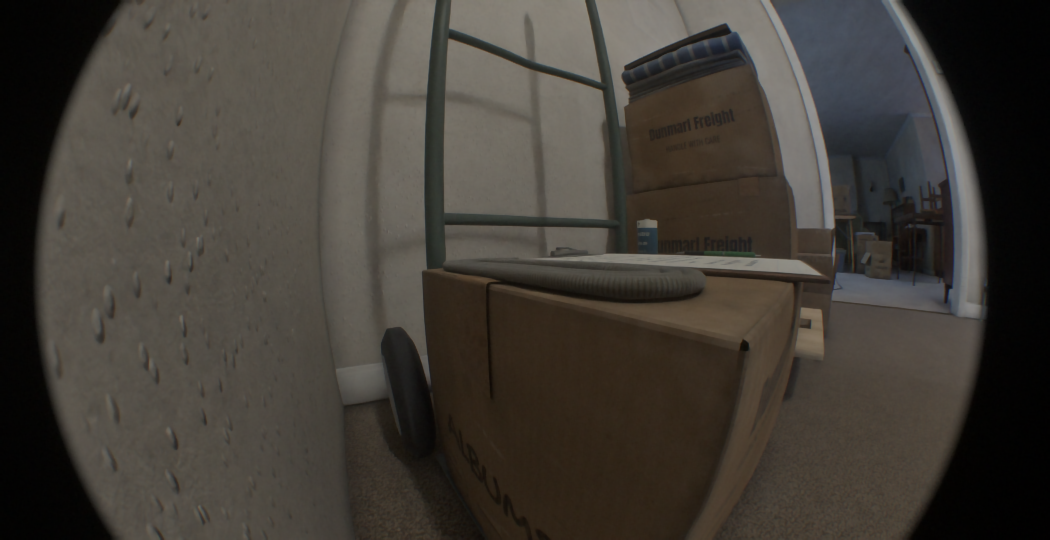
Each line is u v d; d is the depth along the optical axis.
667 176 0.631
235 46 0.062
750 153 0.436
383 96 0.495
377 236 0.524
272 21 0.089
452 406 0.241
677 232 0.622
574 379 0.098
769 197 0.411
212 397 0.065
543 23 0.691
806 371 0.423
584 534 0.091
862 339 0.439
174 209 0.050
